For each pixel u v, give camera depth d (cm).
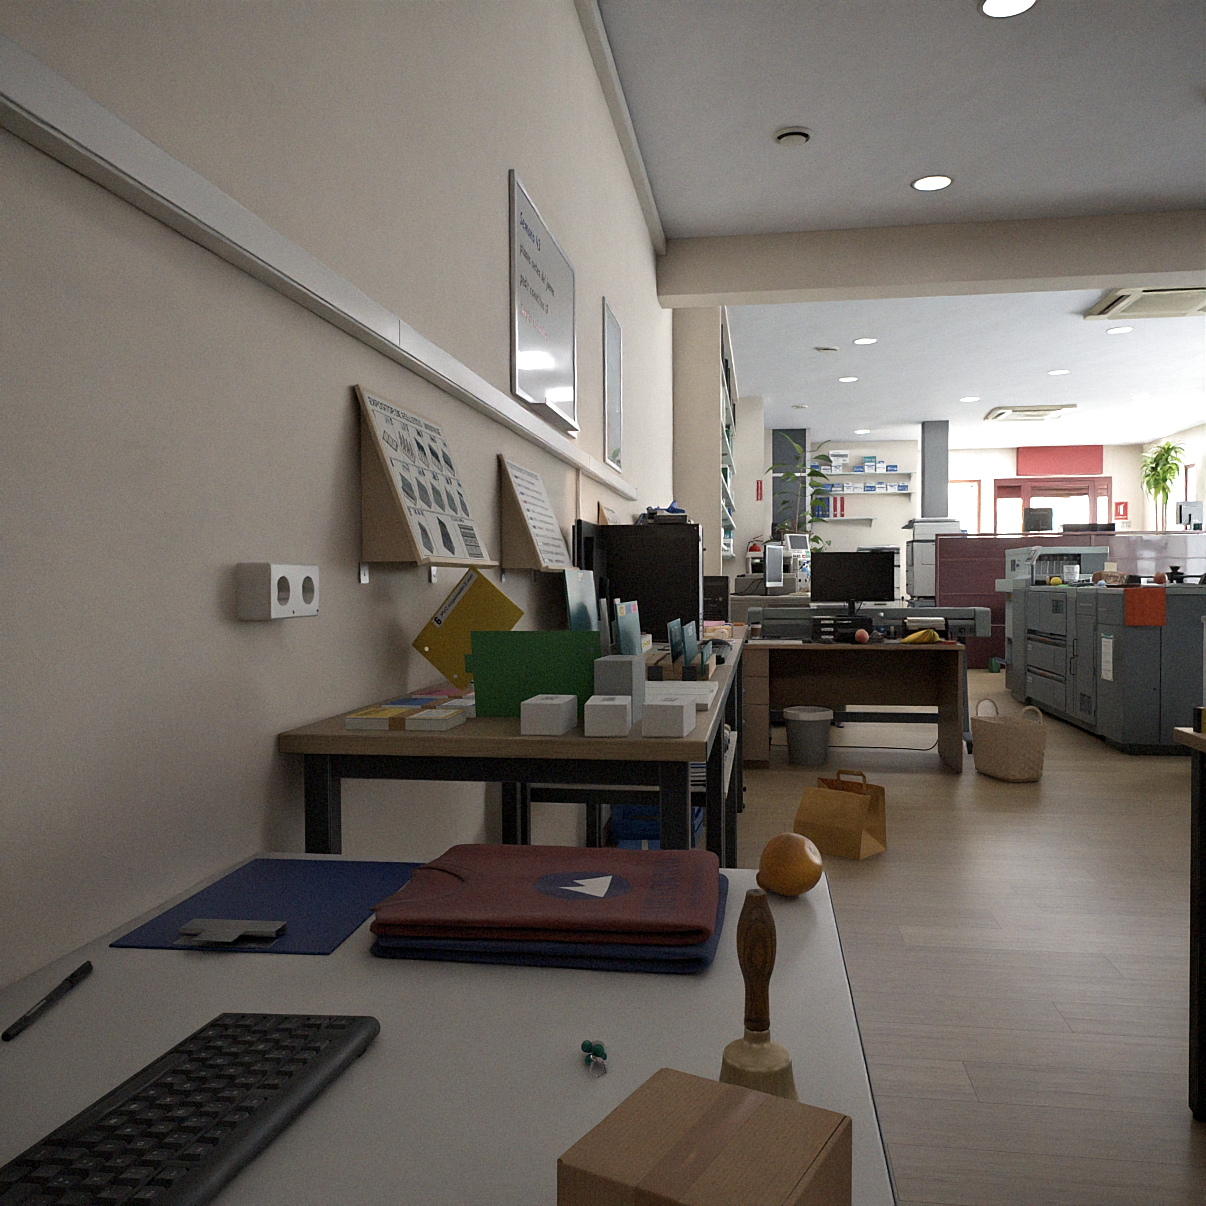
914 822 470.4
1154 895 360.1
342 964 97.0
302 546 152.1
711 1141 46.8
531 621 301.9
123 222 109.6
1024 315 852.8
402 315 194.4
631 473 531.1
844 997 88.7
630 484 527.0
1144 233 614.8
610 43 418.2
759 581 833.8
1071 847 425.1
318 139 157.8
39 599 96.8
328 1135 67.0
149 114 114.3
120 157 102.7
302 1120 68.9
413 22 200.8
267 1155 64.7
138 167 105.6
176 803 119.4
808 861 114.7
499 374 265.8
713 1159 45.4
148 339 114.1
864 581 638.3
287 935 104.2
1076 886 371.2
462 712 153.4
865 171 550.6
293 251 140.5
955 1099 219.5
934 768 604.8
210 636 126.8
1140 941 314.5
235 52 133.0
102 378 106.1
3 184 92.3
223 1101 68.4
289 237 148.1
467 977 93.7
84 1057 78.2
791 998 88.6
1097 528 1360.6
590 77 406.8
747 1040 66.4
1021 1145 201.5
